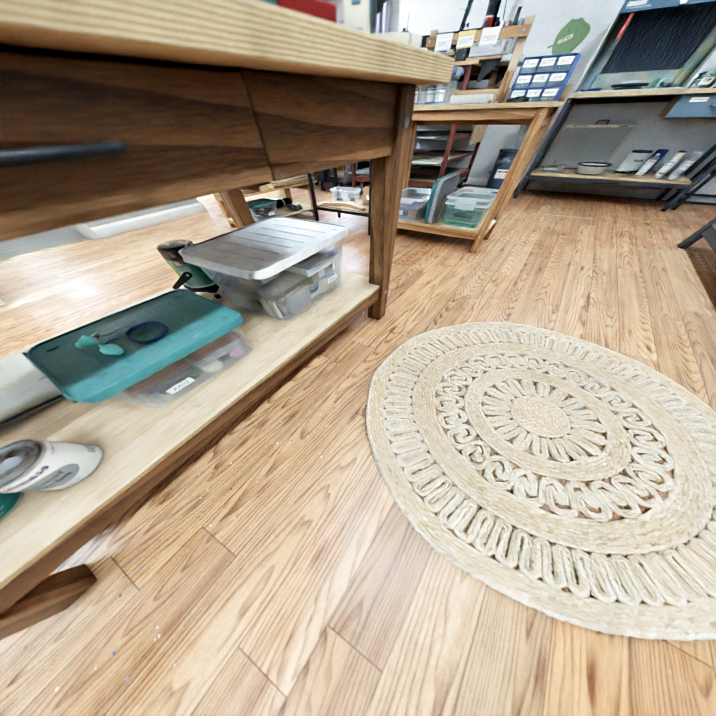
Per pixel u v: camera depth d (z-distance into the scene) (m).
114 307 1.246
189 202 2.339
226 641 0.448
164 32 0.170
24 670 0.429
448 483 0.621
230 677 0.419
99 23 0.149
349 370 0.911
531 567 0.504
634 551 0.519
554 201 2.475
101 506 0.422
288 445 0.710
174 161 0.250
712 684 0.404
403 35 0.387
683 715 0.385
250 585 0.500
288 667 0.425
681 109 1.725
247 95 0.270
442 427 0.736
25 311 1.235
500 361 0.917
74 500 0.423
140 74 0.203
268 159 0.329
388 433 0.719
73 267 1.592
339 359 0.953
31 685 0.417
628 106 2.095
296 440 0.720
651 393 0.802
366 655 0.433
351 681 0.414
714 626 0.442
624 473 0.637
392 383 0.850
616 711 0.388
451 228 1.559
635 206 2.301
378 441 0.701
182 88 0.227
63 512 0.410
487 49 1.556
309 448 0.702
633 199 2.471
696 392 0.812
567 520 0.561
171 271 1.523
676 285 1.291
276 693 0.406
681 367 0.890
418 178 2.432
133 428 0.518
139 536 0.562
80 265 1.611
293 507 0.598
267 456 0.688
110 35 0.154
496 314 1.140
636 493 0.599
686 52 1.715
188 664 0.430
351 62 0.292
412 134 1.472
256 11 0.202
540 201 2.485
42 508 0.415
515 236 1.825
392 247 0.795
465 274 1.421
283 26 0.221
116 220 1.998
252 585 0.500
